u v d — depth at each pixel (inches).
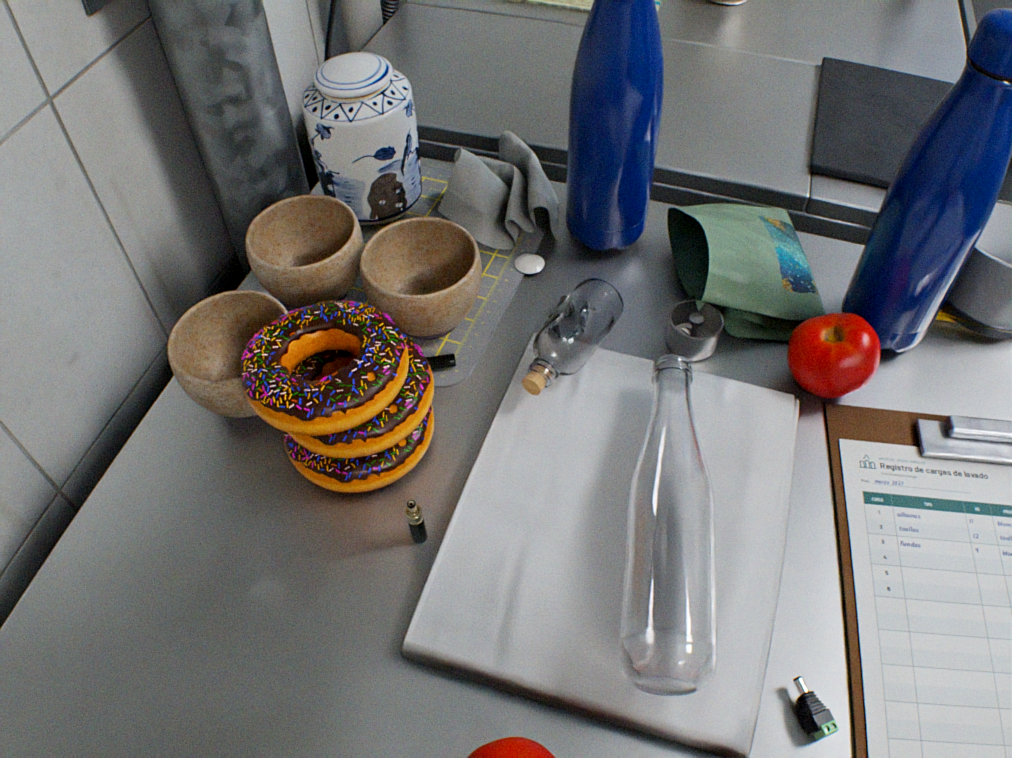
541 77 33.17
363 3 36.52
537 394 21.08
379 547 19.79
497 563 18.85
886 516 19.75
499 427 21.29
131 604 18.87
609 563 18.79
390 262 24.09
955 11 37.32
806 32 35.57
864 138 29.49
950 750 16.07
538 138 30.38
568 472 20.40
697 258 25.30
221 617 18.66
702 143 30.02
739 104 31.71
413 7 37.59
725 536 19.17
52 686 17.53
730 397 21.80
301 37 36.45
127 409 31.09
